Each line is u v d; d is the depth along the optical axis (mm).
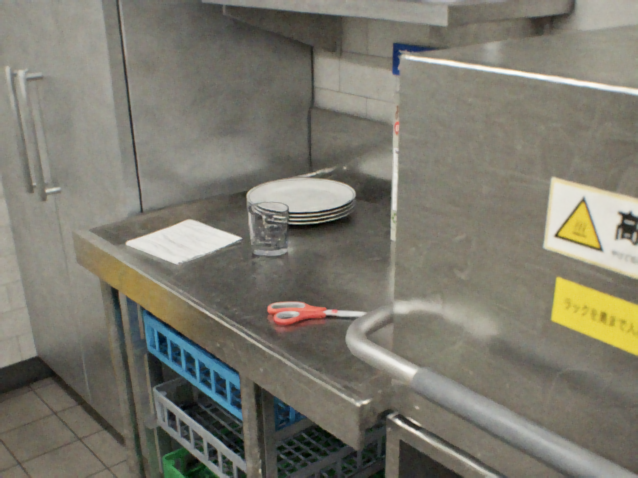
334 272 1550
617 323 768
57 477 2328
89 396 2419
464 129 845
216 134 1874
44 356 2670
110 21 1615
